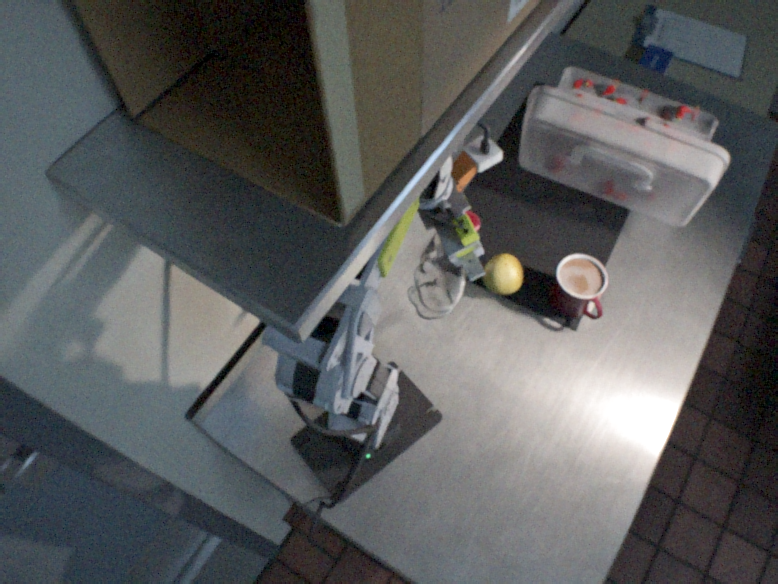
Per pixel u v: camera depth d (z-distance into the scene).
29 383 0.548
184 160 0.450
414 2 0.334
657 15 1.651
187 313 0.733
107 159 0.456
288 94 0.478
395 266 1.060
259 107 0.471
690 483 1.687
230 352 0.878
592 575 0.785
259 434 0.912
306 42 0.513
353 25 0.292
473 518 0.835
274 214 0.419
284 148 0.446
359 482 0.858
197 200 0.429
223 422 0.880
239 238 0.409
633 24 1.637
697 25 1.625
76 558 1.105
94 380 0.633
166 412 0.797
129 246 0.587
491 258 0.993
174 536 1.461
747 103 1.458
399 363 0.964
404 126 0.407
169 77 0.482
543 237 1.075
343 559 1.629
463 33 0.417
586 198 1.118
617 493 0.841
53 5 0.393
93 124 0.477
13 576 0.948
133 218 0.423
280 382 0.548
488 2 0.429
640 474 0.854
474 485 0.859
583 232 1.077
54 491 0.953
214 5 0.484
